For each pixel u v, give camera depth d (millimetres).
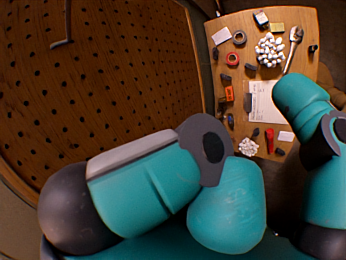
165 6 134
